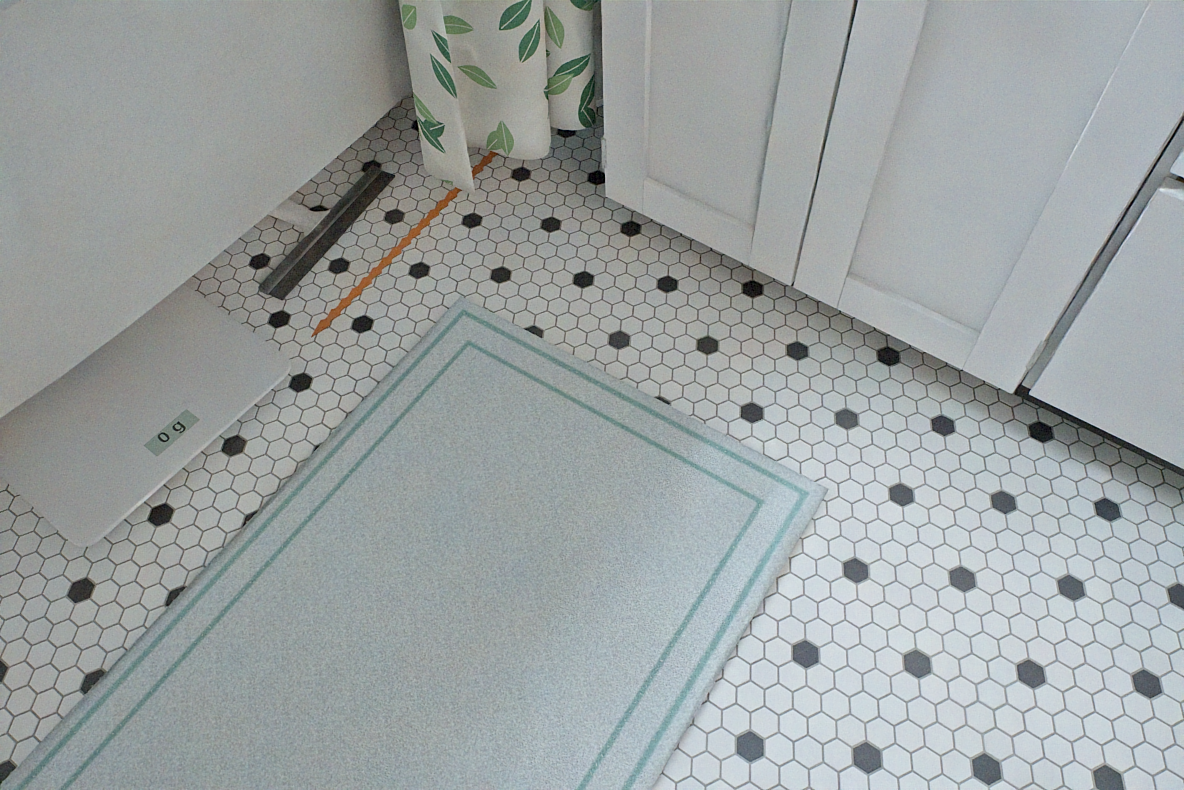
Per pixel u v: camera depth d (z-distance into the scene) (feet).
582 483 3.365
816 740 2.870
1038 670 2.964
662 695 2.938
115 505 3.311
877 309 3.322
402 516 3.315
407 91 3.718
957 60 2.511
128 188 2.754
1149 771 2.788
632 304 3.843
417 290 3.924
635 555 3.204
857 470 3.381
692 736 2.886
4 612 3.185
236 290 3.954
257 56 2.884
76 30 2.345
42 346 2.860
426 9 2.915
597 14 3.480
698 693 2.938
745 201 3.379
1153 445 3.001
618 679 2.971
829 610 3.094
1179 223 2.429
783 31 2.776
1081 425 3.443
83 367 3.655
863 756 2.837
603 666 2.995
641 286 3.893
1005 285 2.910
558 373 3.637
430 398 3.591
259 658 3.047
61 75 2.378
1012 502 3.290
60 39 2.323
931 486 3.338
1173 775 2.779
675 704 2.922
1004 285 2.944
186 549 3.296
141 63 2.553
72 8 2.305
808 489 3.322
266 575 3.207
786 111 2.945
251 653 3.057
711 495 3.322
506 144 3.593
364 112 3.530
